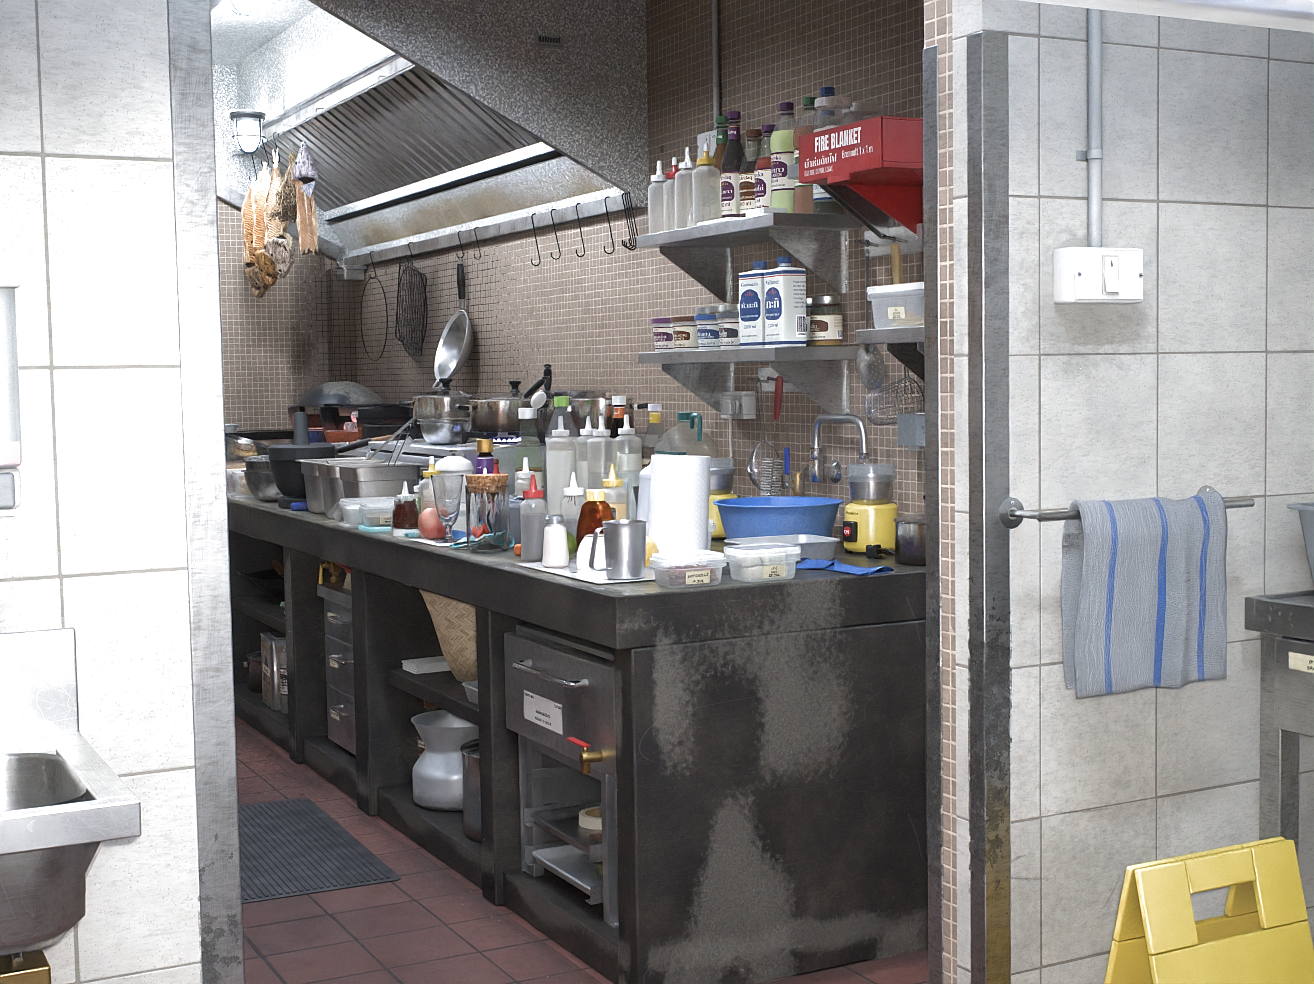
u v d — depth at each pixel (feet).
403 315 21.788
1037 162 7.058
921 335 11.181
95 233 5.349
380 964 11.297
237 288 23.552
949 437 7.211
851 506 12.246
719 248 14.531
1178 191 7.424
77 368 5.346
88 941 5.457
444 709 13.825
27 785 5.068
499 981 10.941
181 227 5.464
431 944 11.678
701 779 10.530
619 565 10.855
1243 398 7.670
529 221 18.152
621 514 12.526
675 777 10.444
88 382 5.364
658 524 11.507
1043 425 7.147
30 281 5.268
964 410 7.112
